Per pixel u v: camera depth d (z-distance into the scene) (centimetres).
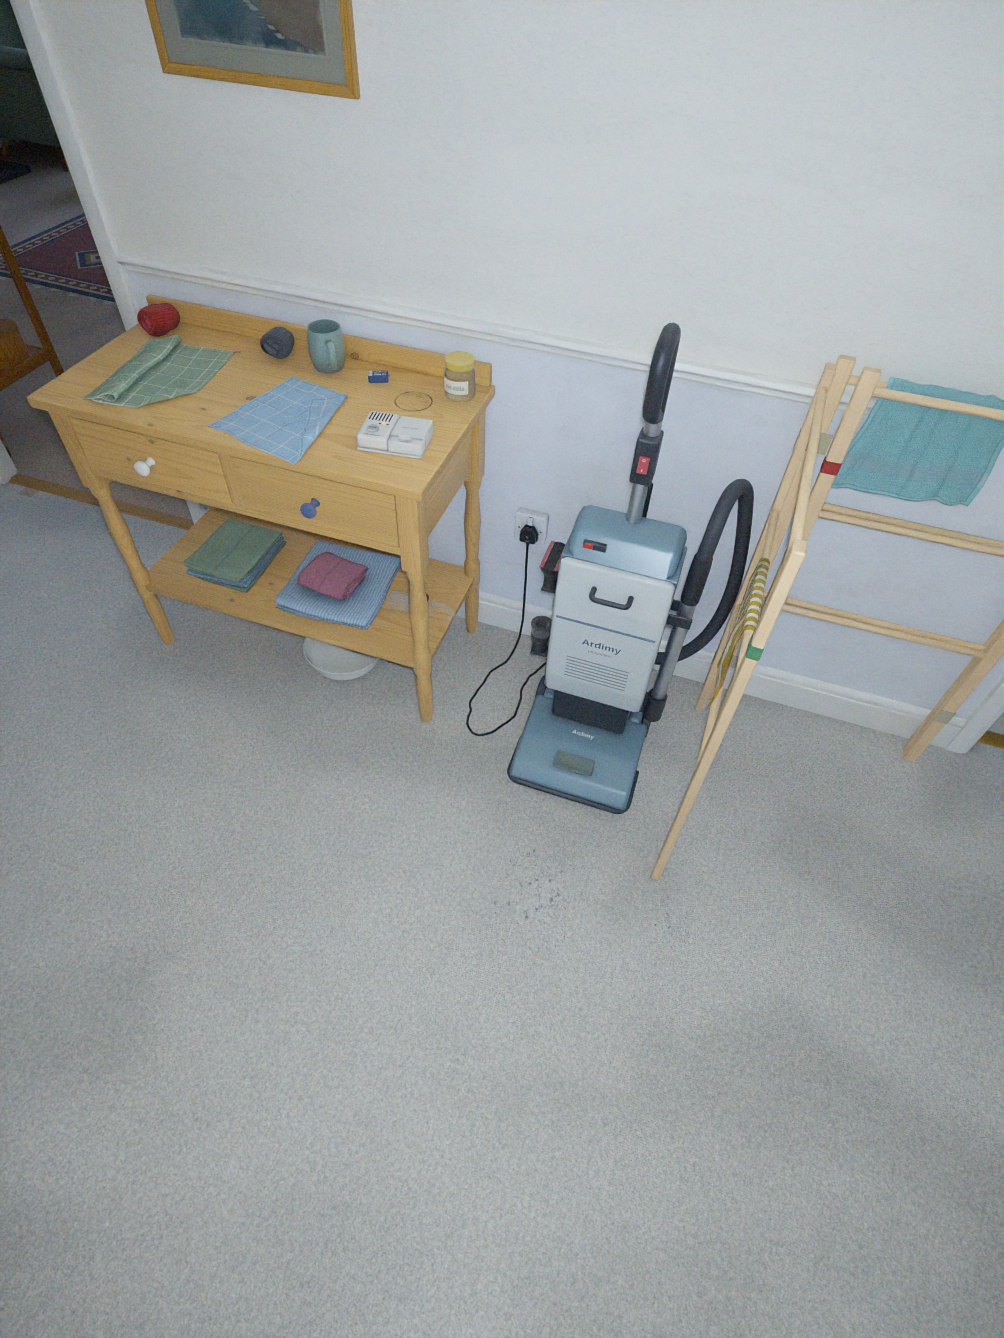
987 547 151.7
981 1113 146.8
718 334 147.4
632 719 195.1
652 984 160.7
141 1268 126.6
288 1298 124.8
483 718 206.2
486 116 133.5
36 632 220.9
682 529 153.9
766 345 146.0
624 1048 152.1
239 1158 137.4
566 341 156.7
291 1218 131.8
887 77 112.7
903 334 136.8
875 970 164.5
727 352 149.4
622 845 182.2
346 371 170.5
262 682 211.6
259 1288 125.5
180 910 167.5
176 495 169.1
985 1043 155.4
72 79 152.7
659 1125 143.4
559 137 132.1
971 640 179.2
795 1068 150.9
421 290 160.9
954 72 109.9
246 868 174.7
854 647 192.1
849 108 116.6
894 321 135.8
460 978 160.0
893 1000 160.4
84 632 221.6
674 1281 128.1
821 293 136.4
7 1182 133.7
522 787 192.0
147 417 154.8
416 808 186.8
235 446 149.2
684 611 160.2
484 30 124.6
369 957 162.2
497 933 166.8
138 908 167.4
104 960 159.7
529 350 162.2
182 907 168.0
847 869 180.3
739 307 142.6
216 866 174.7
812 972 163.7
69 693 206.5
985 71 108.8
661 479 175.1
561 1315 124.7
